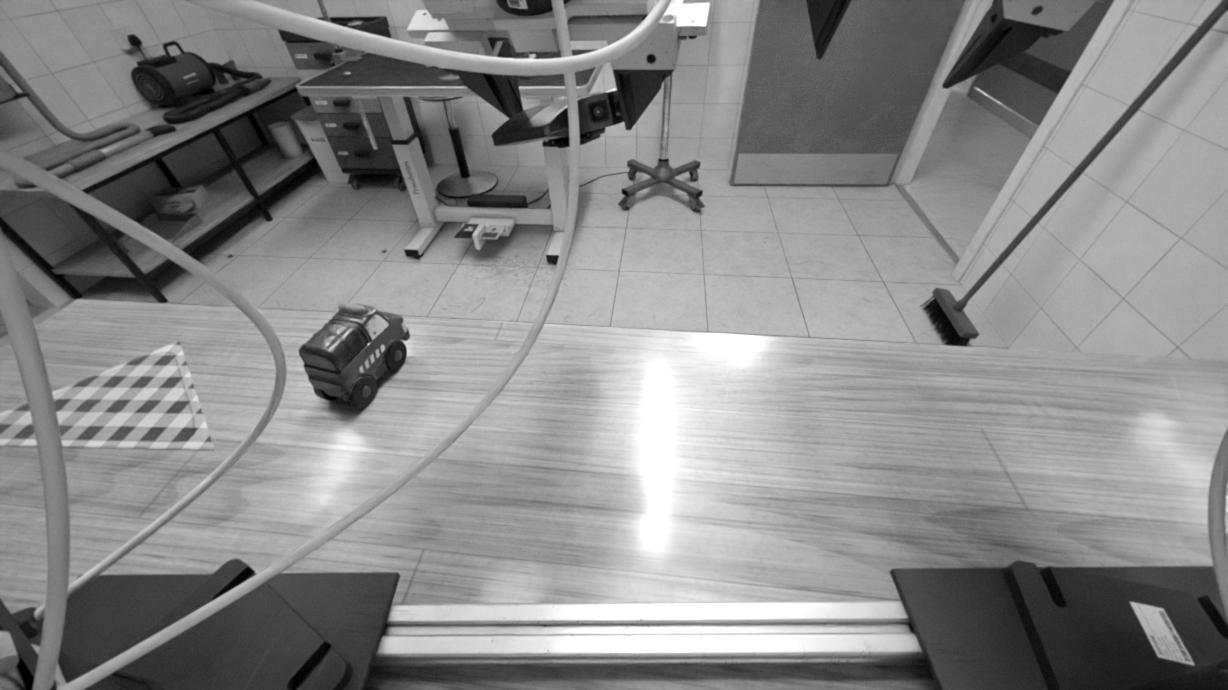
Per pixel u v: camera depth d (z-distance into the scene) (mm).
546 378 490
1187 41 1129
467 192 2791
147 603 306
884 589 332
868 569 342
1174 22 1224
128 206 2347
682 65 2588
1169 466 395
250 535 374
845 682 293
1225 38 1110
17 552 370
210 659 273
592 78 1717
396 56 128
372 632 289
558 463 415
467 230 2205
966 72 360
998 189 2662
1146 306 1254
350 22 2443
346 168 2810
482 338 539
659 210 2597
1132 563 340
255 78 2684
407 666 304
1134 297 1287
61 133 2071
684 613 297
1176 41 1217
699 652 282
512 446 429
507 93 343
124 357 533
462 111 2900
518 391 478
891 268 2129
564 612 300
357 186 2887
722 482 396
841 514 373
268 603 294
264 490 404
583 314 1953
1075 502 374
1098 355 491
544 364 505
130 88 2327
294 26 115
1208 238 1121
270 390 489
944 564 343
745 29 2440
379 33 2484
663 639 287
